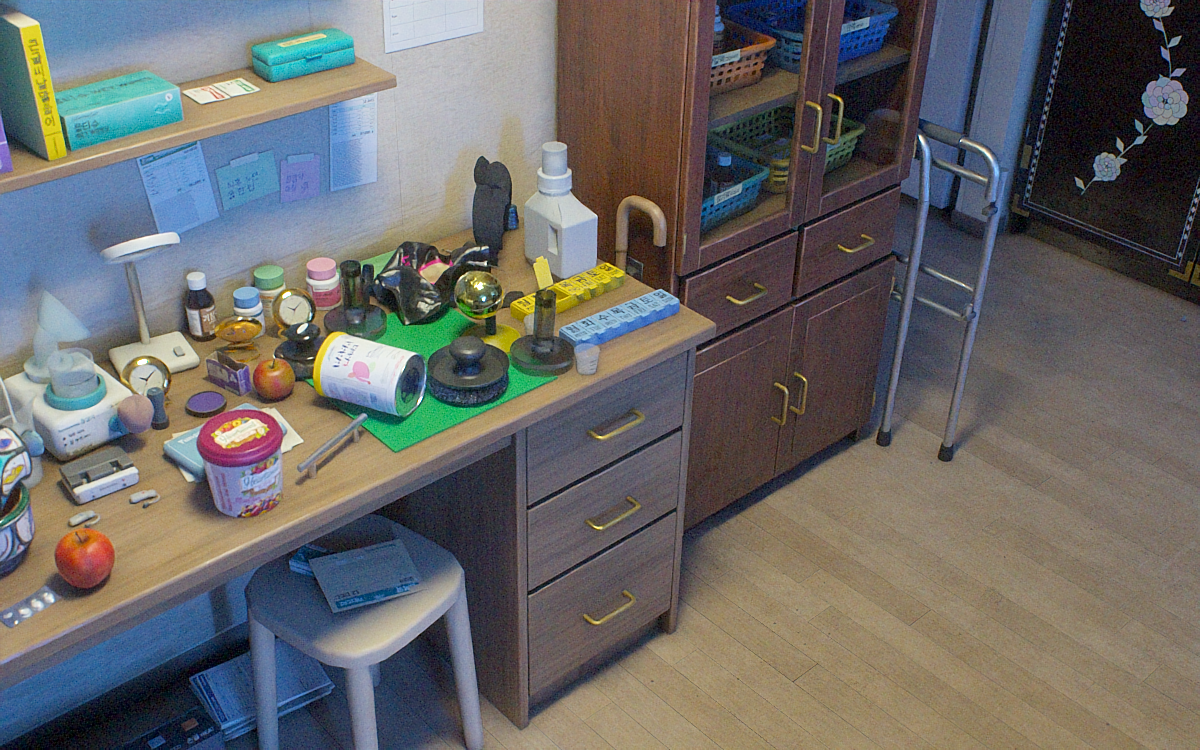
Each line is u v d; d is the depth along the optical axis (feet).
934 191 14.053
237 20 6.773
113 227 6.795
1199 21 11.609
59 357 6.572
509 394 6.854
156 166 6.806
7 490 5.457
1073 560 9.586
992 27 12.838
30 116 5.832
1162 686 8.570
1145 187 12.539
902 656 8.740
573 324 7.311
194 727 7.463
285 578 7.160
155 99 6.146
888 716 8.301
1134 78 12.239
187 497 6.109
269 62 6.656
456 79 7.887
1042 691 8.509
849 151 9.482
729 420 9.194
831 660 8.695
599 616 8.180
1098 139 12.726
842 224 9.139
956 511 10.026
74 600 5.525
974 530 9.844
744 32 8.468
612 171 8.280
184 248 7.127
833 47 8.213
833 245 9.175
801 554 9.571
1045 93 12.974
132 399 6.285
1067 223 13.303
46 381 6.436
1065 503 10.139
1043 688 8.531
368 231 7.925
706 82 7.552
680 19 7.367
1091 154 12.837
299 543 6.246
